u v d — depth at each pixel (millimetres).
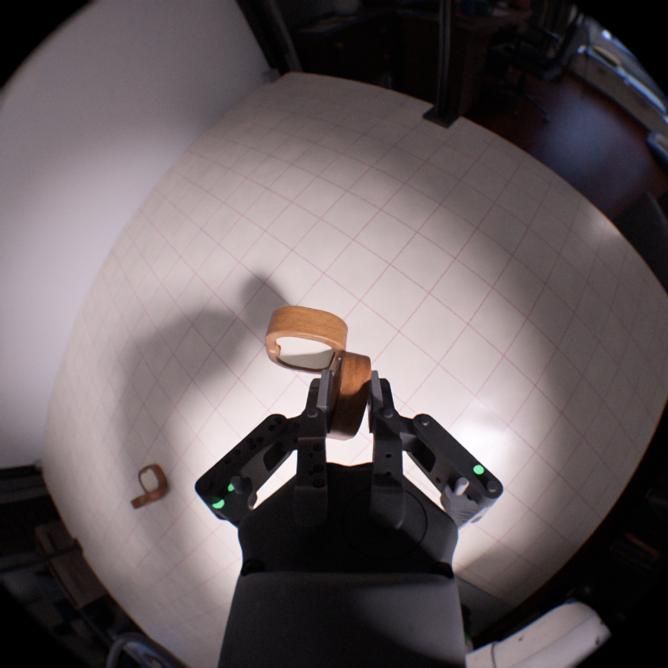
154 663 357
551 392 292
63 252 428
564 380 289
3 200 200
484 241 347
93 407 493
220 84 455
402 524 76
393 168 397
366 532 75
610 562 448
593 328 284
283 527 78
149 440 431
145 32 196
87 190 393
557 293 308
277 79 525
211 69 398
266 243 427
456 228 359
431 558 63
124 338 485
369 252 384
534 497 271
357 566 64
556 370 295
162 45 255
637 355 248
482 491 82
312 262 402
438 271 357
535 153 1080
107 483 455
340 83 469
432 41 691
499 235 342
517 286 326
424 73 936
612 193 907
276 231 426
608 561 457
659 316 234
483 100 1208
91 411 494
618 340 265
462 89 908
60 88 157
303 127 460
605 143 923
